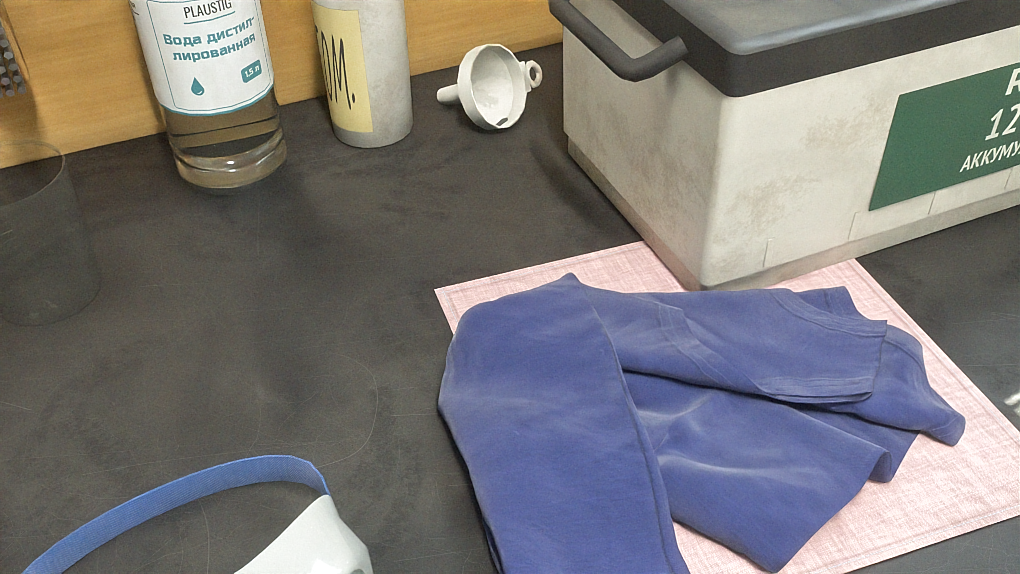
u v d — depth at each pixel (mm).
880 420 586
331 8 753
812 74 576
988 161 698
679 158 638
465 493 565
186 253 732
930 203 703
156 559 536
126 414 614
